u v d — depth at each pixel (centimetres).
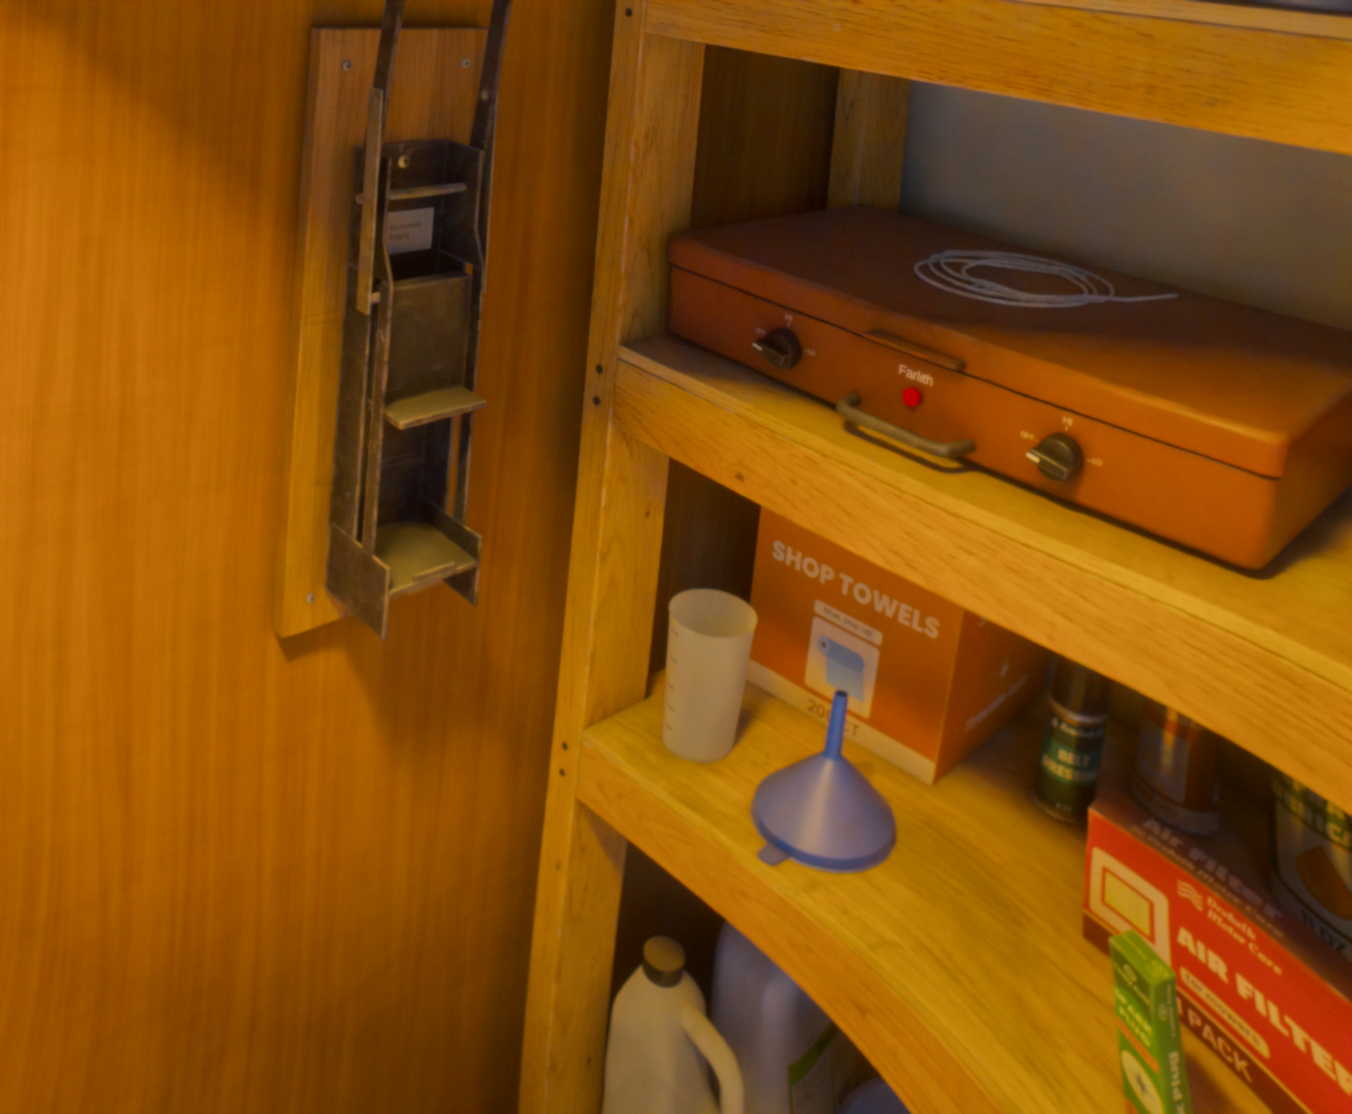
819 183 140.0
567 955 113.9
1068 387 80.3
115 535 87.8
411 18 100.1
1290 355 85.4
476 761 114.2
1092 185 121.3
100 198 84.6
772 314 100.3
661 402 104.0
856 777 97.9
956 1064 80.8
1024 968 86.0
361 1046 108.5
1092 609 74.1
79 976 89.0
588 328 117.7
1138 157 117.7
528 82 109.3
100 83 83.7
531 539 115.6
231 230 91.4
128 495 88.2
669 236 111.4
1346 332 91.6
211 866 95.7
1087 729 99.2
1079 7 76.4
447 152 101.0
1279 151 107.2
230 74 90.0
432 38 99.4
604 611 111.1
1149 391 77.2
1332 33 64.6
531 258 111.8
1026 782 105.0
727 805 101.0
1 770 83.3
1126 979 78.2
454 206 100.1
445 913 113.8
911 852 95.7
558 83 111.7
